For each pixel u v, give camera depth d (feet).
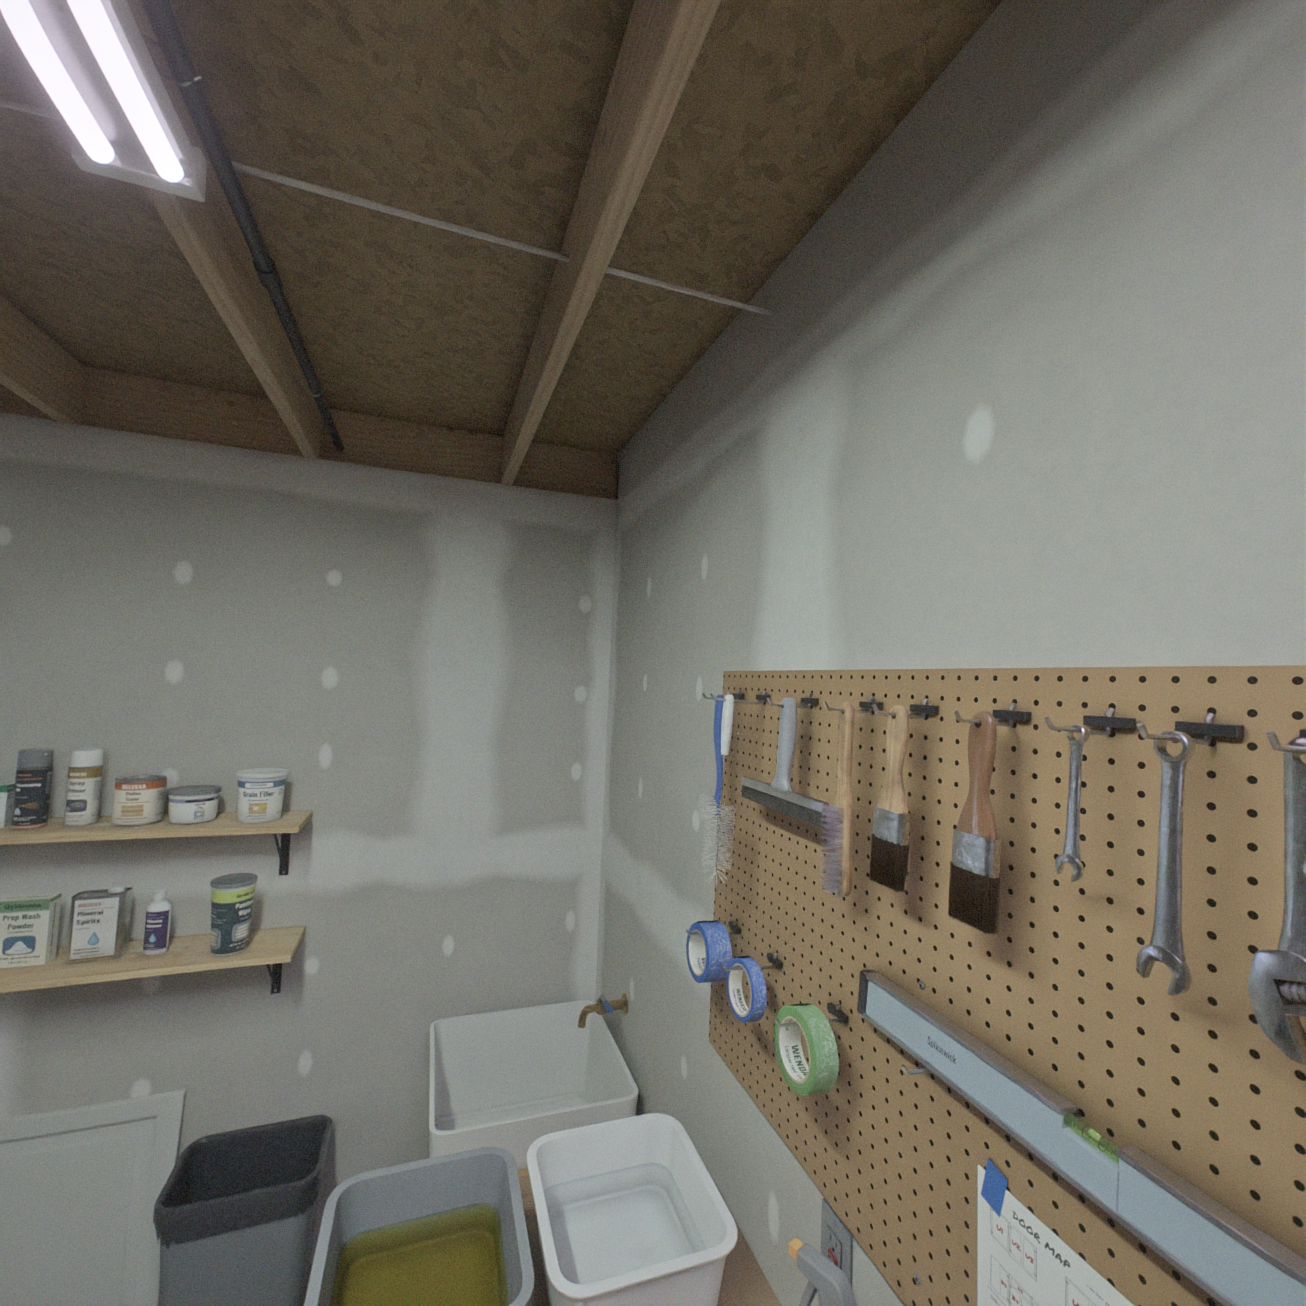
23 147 3.467
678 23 2.089
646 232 3.870
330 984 6.450
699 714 4.967
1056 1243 1.975
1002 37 2.530
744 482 4.442
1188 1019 1.671
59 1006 5.732
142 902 5.943
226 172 3.001
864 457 3.190
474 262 4.217
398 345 5.327
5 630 5.656
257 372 4.652
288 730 6.371
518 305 4.684
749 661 4.233
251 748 6.260
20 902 5.368
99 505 5.896
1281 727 1.520
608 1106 5.338
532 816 7.171
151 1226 5.754
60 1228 5.554
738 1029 3.935
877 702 2.839
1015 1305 2.096
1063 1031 1.980
